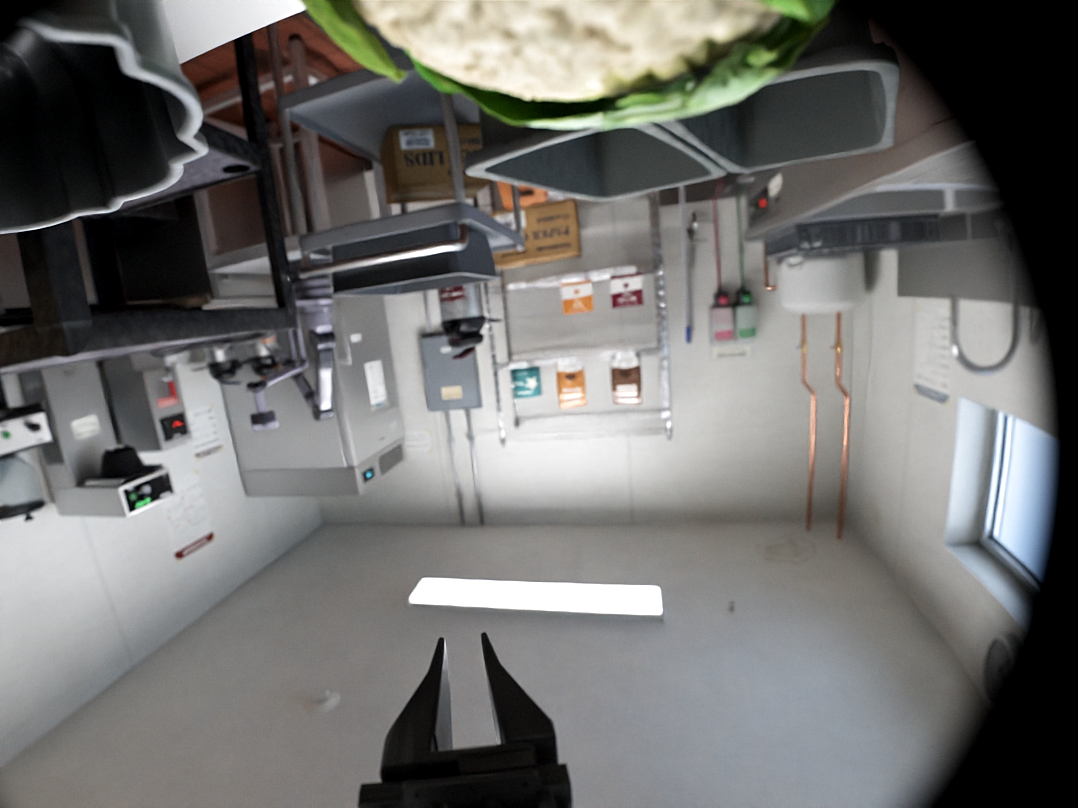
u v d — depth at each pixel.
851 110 0.779
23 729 1.862
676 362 2.974
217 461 3.048
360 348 3.054
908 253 1.940
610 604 2.334
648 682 1.910
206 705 2.086
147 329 0.818
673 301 2.893
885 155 0.891
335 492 3.032
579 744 1.673
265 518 3.425
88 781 1.688
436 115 1.454
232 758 1.781
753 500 3.037
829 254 2.057
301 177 2.589
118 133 0.253
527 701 0.221
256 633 2.608
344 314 2.899
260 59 1.835
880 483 2.395
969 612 1.603
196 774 1.714
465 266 1.306
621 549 2.988
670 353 2.971
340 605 2.787
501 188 2.400
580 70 0.118
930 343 1.853
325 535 3.801
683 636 2.142
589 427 2.986
